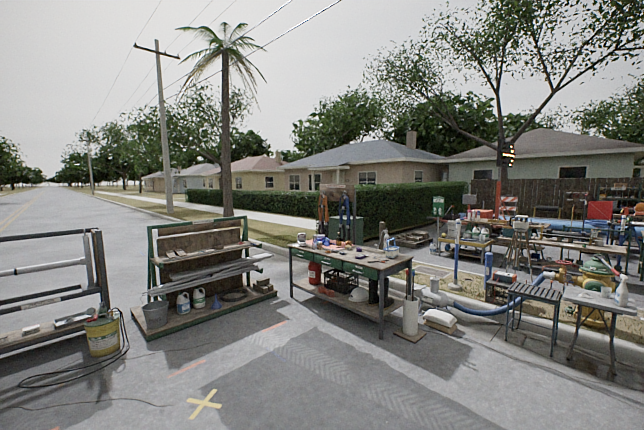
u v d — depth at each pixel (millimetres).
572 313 3445
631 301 2633
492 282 3780
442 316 3391
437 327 3398
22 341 2902
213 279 3911
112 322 3005
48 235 3220
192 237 4021
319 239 4385
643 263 4833
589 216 7306
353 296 3696
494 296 3746
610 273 2977
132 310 3833
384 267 3130
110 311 3124
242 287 4608
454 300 3669
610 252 4571
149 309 3485
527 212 12074
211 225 4138
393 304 3546
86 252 3314
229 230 4409
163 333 3343
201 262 4140
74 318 3375
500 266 5777
